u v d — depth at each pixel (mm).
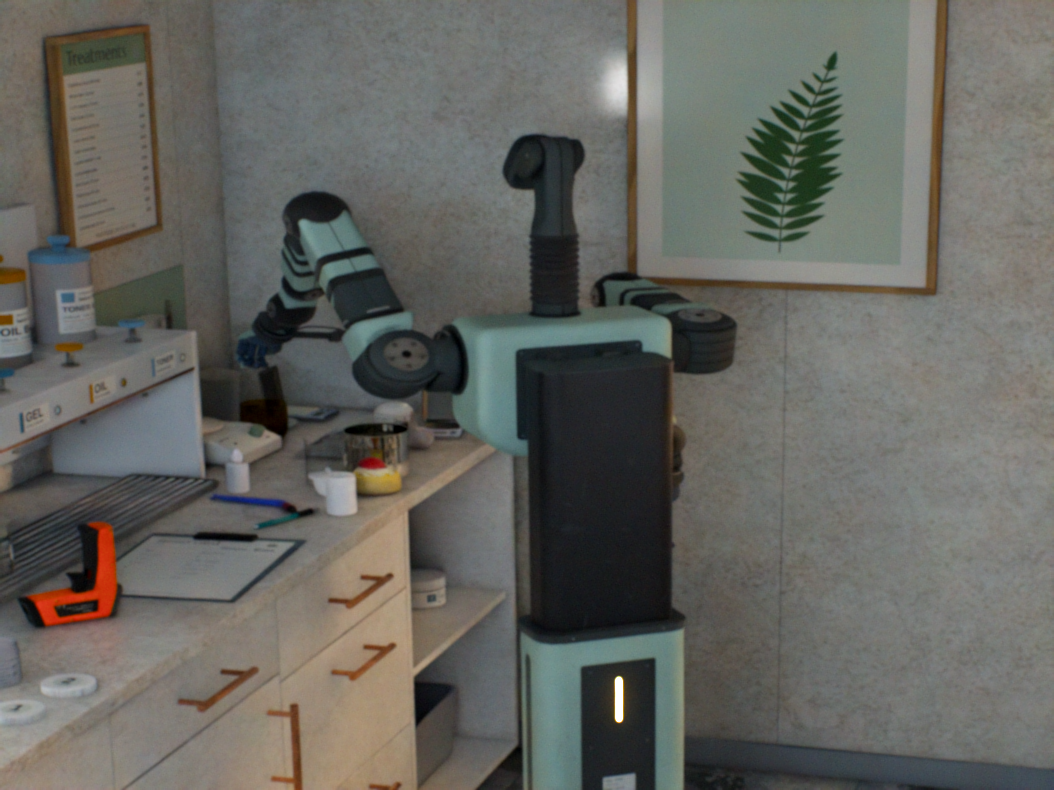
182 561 3503
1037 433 4344
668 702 3384
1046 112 4160
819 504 4502
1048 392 4315
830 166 4278
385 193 4543
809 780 4648
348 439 3973
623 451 3257
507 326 3290
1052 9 4103
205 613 3268
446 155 4486
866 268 4319
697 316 3463
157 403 3933
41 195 3982
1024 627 4468
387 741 3941
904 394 4389
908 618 4525
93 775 2971
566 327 3304
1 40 3820
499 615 4524
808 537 4529
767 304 4406
